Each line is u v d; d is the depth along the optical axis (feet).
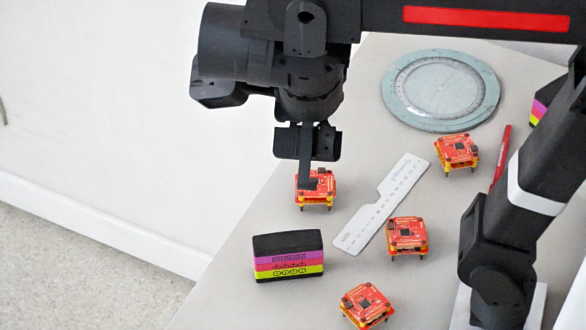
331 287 4.114
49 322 7.564
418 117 4.600
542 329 3.989
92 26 6.382
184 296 7.681
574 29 2.881
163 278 7.776
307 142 3.416
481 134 4.567
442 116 4.603
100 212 7.742
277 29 3.048
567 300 0.524
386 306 3.938
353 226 4.279
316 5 2.890
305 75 3.098
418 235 4.124
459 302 3.991
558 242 4.225
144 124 6.816
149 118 6.749
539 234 3.504
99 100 6.856
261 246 4.007
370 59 4.843
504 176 3.513
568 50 4.962
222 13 3.115
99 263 7.862
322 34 2.960
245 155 6.571
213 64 3.124
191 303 4.080
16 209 8.171
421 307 4.054
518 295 3.666
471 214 3.709
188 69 6.259
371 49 4.881
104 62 6.566
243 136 6.454
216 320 4.033
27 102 7.237
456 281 4.122
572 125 3.135
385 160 4.488
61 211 7.917
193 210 7.230
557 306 4.048
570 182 3.307
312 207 4.346
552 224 4.278
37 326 7.546
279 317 4.037
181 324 4.024
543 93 4.447
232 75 3.150
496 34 2.928
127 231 7.692
